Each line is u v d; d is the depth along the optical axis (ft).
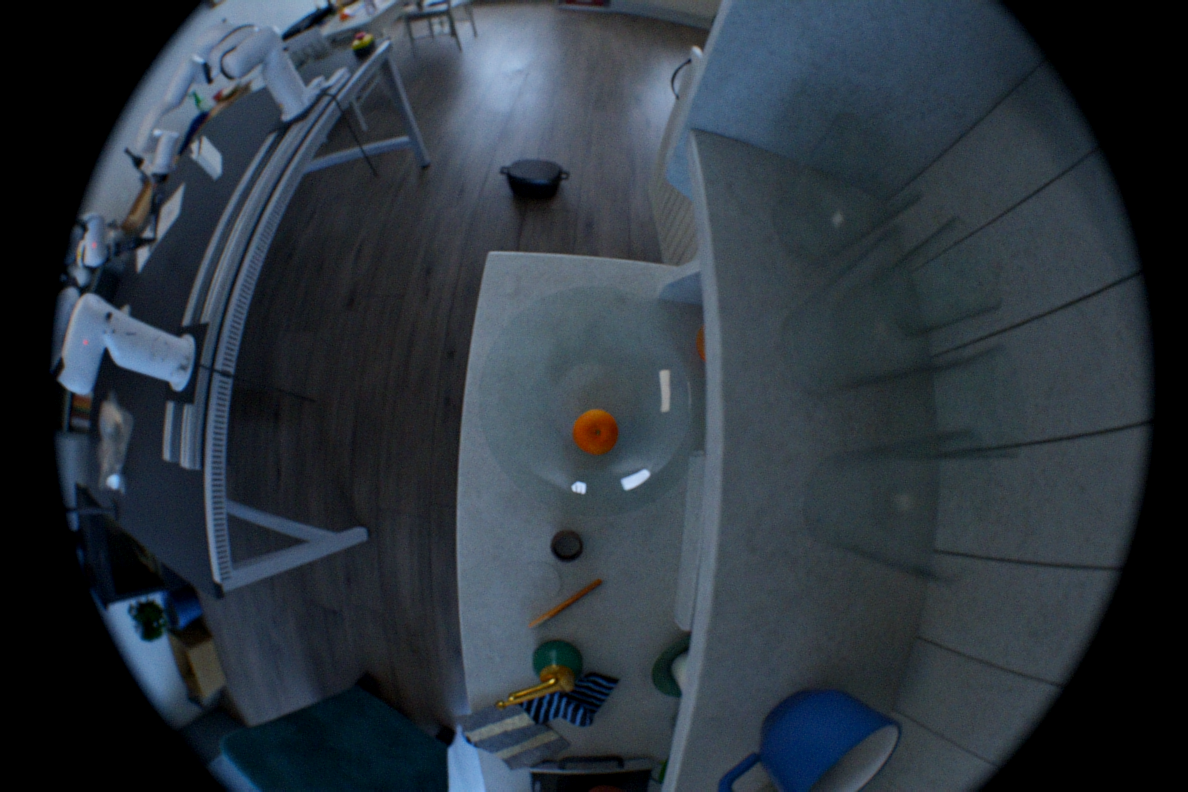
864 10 0.256
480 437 1.592
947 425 0.620
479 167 4.851
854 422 0.611
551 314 1.754
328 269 4.208
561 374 1.698
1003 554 0.349
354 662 3.042
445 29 6.104
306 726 1.402
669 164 0.890
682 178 0.944
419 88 5.281
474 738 1.161
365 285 4.233
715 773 0.409
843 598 0.530
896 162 0.631
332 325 4.053
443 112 5.117
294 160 1.714
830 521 0.562
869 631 0.516
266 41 0.799
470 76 5.468
